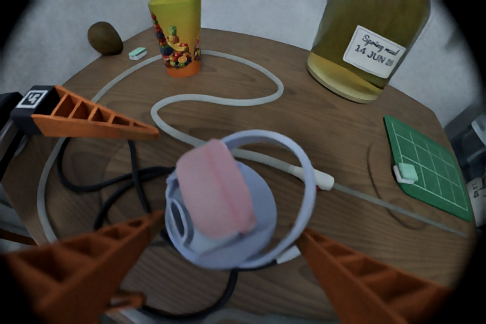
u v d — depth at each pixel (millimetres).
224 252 71
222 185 57
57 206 142
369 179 190
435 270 119
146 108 231
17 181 147
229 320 109
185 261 134
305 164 74
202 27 442
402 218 161
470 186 203
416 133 250
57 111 76
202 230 53
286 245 68
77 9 225
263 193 98
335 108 260
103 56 335
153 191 167
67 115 88
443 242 138
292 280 129
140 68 294
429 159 215
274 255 69
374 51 185
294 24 356
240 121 226
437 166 208
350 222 160
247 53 341
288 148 84
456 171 206
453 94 265
